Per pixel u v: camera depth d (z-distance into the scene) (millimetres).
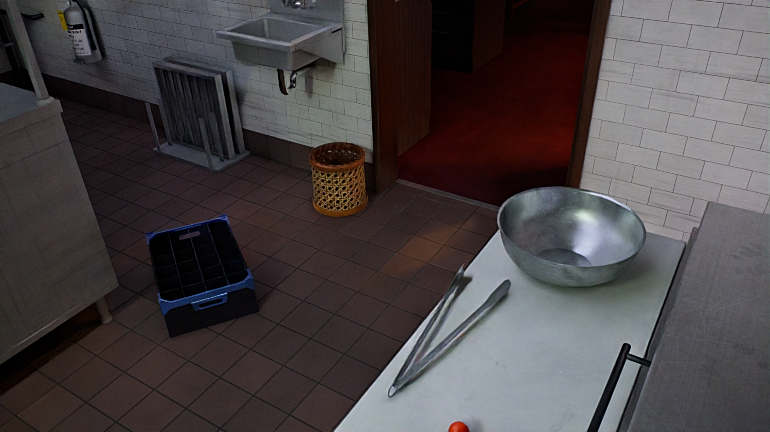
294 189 3244
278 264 2700
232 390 2108
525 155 3494
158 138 3819
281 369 2183
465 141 3665
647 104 2251
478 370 949
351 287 2553
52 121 1956
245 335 2332
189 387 2125
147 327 2384
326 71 2994
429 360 954
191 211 3089
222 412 2031
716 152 2203
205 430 1972
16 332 2053
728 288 940
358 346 2267
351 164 2886
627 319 1035
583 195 1202
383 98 2935
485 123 3870
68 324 2411
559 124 3827
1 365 2237
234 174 3401
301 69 2938
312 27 2774
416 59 3386
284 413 2020
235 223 2985
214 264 2540
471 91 4324
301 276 2624
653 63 2171
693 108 2172
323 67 2992
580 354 971
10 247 1954
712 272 973
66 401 2088
